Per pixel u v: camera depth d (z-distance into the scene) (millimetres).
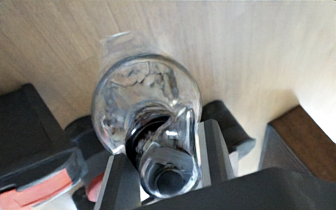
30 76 1567
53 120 1495
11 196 1394
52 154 1400
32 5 1309
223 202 95
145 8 1562
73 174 1544
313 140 3434
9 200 1416
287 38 2374
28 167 1381
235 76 2449
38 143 1460
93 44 1584
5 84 1543
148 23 1641
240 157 2633
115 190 146
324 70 3142
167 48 1847
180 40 1847
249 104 2967
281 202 87
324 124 4694
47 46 1479
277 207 86
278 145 3661
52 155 1398
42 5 1326
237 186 97
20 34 1380
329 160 3348
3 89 1561
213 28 1902
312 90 3414
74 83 1728
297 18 2236
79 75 1699
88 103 1905
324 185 97
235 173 1943
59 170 1416
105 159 1865
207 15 1796
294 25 2285
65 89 1733
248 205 90
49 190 1509
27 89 1574
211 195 99
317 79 3240
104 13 1479
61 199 2758
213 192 99
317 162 3370
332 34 2648
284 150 3613
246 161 4427
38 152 1422
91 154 1885
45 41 1455
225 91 2561
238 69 2390
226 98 2662
